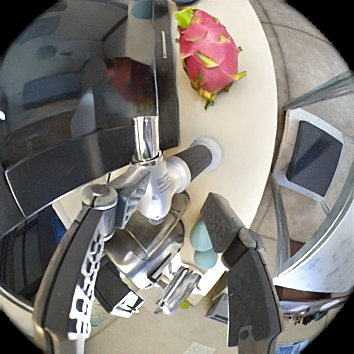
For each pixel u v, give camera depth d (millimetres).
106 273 320
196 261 258
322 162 347
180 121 202
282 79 430
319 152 347
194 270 359
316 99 145
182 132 210
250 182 172
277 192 540
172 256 293
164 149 180
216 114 161
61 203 375
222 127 165
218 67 84
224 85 113
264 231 1026
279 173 664
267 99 106
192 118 187
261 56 75
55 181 71
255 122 132
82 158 88
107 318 617
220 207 56
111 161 115
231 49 64
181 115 196
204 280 398
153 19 70
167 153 250
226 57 72
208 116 170
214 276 343
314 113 368
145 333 604
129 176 52
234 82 122
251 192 176
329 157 294
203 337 530
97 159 101
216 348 356
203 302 950
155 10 58
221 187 208
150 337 560
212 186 219
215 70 89
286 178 636
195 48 71
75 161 83
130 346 407
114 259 192
